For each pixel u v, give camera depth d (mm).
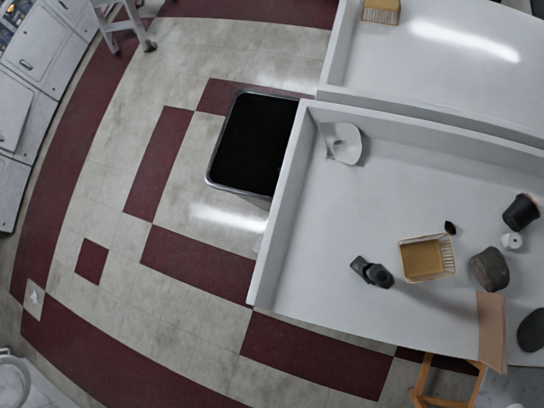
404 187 1005
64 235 2191
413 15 1145
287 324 1772
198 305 1887
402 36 1130
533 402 778
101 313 1991
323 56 2121
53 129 2475
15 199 2260
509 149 896
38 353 2021
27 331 2084
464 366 1539
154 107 2282
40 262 2189
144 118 2277
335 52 1081
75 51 2462
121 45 2534
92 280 2059
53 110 2452
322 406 1631
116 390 1848
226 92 2191
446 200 971
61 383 1928
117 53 2467
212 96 2205
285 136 1626
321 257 1003
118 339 1928
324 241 1013
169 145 2177
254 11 2330
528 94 991
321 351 1705
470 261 886
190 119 2194
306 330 1747
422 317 907
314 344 1721
